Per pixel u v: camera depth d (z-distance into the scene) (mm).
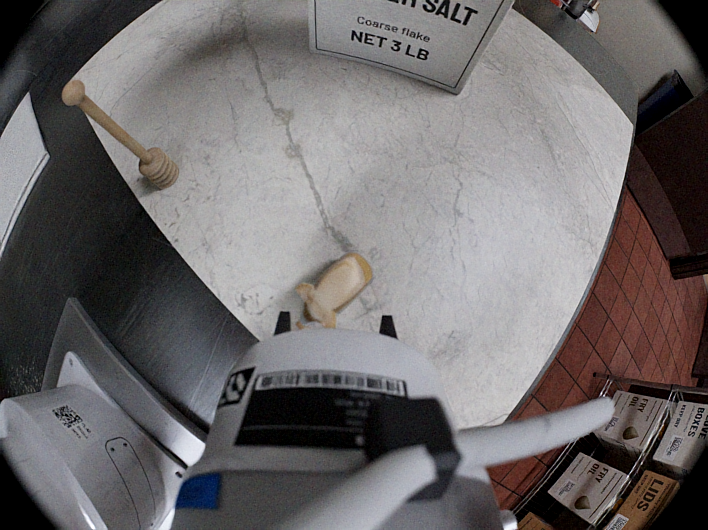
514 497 966
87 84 184
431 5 126
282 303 167
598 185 199
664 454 416
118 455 103
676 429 434
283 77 191
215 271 167
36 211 162
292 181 179
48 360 134
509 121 199
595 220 193
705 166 622
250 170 178
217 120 183
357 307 169
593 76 232
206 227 170
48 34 151
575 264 184
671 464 348
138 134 178
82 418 99
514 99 205
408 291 173
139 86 185
